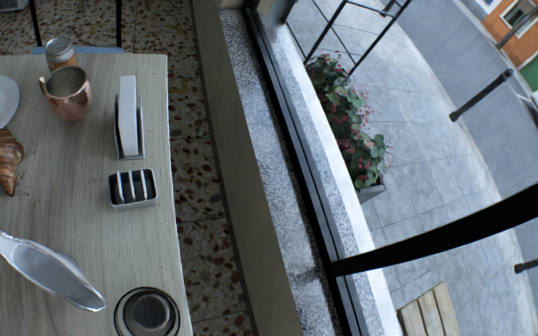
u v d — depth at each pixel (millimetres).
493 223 325
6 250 275
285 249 736
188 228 1201
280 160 879
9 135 406
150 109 588
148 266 434
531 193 270
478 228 348
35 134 459
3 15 1339
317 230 771
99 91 562
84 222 426
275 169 855
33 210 395
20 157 411
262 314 936
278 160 876
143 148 501
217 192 1338
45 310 327
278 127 944
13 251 284
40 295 335
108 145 513
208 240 1206
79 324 341
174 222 490
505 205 308
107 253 418
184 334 397
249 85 996
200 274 1117
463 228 374
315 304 682
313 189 815
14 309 302
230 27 1139
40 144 455
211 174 1374
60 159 460
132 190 428
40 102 493
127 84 463
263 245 888
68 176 452
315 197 804
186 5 2000
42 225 392
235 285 1145
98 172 479
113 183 474
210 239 1212
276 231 754
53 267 354
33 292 332
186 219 1218
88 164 479
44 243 379
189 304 1037
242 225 1070
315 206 788
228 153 1181
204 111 1549
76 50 910
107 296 383
